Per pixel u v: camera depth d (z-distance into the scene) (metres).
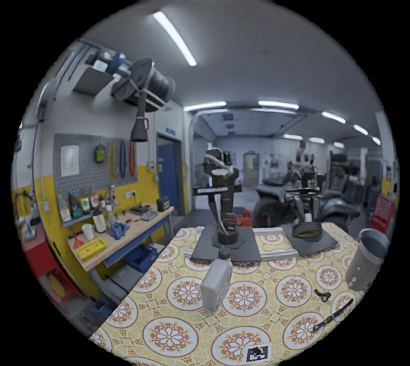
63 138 0.465
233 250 0.600
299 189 0.322
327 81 0.756
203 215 3.321
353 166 2.793
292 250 0.501
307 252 0.433
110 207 0.914
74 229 0.605
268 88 1.838
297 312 0.154
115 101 0.984
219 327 0.193
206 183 7.465
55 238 0.348
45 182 0.323
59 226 0.434
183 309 0.277
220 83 1.908
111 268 0.931
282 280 0.356
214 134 5.834
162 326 0.180
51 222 0.349
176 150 3.009
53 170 0.408
